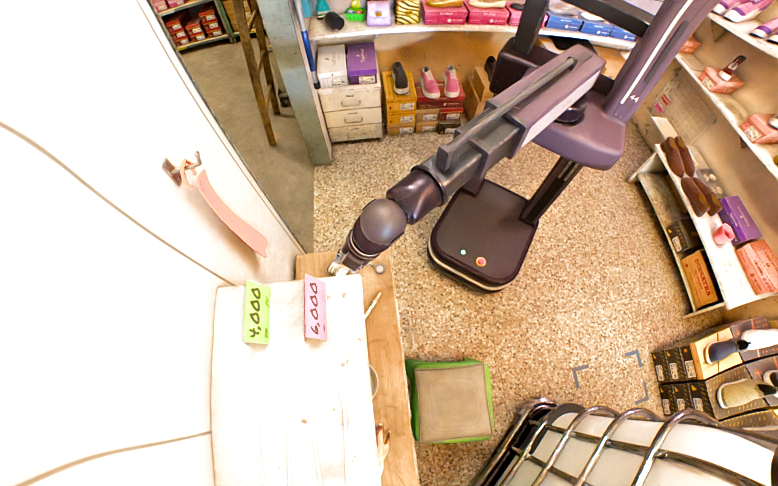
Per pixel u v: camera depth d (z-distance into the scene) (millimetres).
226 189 535
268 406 392
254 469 353
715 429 456
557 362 1469
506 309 1598
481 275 1403
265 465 356
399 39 1789
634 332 1516
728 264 1261
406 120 2015
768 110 1156
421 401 1040
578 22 1476
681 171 1482
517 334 1539
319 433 378
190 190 416
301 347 429
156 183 338
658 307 1572
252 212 650
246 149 2097
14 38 159
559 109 592
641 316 1554
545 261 1715
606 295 1618
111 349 234
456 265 1436
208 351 414
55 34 181
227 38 2828
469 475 1247
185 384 343
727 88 1260
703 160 1591
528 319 1572
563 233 1793
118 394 228
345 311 452
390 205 450
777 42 1020
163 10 2234
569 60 559
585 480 638
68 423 168
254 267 631
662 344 1473
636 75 604
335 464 360
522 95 502
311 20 1538
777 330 1056
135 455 223
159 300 324
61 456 159
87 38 208
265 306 444
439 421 1000
